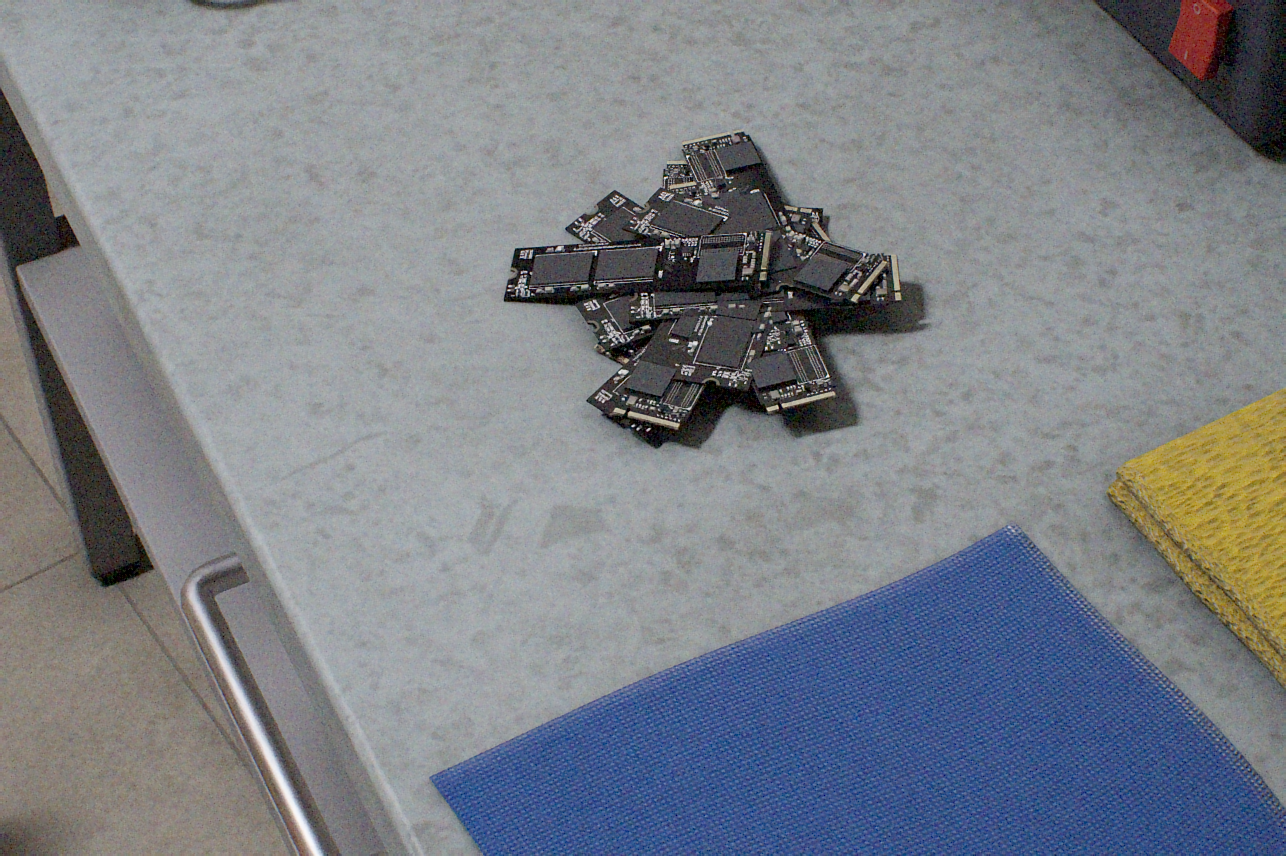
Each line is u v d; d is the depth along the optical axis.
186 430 0.829
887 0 0.937
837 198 0.873
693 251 0.842
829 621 0.757
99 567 1.879
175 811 1.768
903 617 0.758
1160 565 0.769
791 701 0.740
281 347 0.836
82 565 1.908
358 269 0.857
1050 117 0.895
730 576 0.771
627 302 0.836
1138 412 0.808
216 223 0.873
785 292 0.831
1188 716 0.732
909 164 0.882
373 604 0.768
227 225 0.873
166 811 1.769
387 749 0.735
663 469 0.798
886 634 0.754
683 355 0.816
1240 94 0.866
